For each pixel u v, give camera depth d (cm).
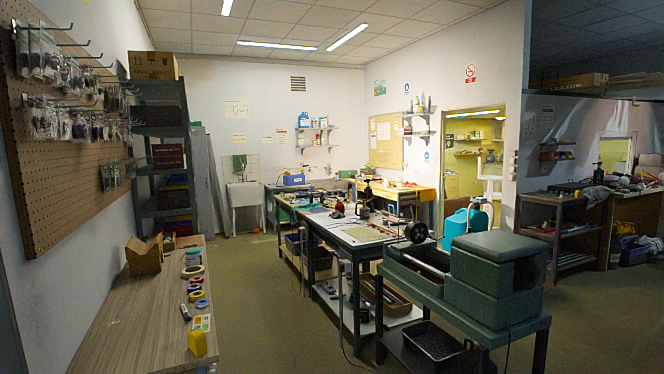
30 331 75.0
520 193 350.4
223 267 400.1
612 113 403.2
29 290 76.8
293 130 584.9
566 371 204.2
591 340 234.0
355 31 415.5
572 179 386.2
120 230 173.1
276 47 486.6
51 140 92.3
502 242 141.1
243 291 334.1
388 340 211.5
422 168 489.5
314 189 434.7
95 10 158.8
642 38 464.8
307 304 304.3
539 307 142.6
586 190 324.4
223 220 515.6
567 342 233.4
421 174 493.0
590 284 322.4
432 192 465.2
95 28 156.8
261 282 354.7
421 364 187.5
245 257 433.2
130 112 211.2
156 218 299.5
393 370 213.1
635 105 386.2
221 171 544.8
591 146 393.5
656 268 352.1
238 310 296.2
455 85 412.8
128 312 122.8
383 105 572.2
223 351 237.4
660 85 317.5
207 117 524.2
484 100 373.8
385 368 215.3
